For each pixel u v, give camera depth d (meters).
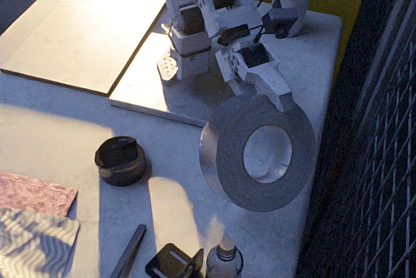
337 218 0.930
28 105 0.732
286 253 0.561
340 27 0.883
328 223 1.038
